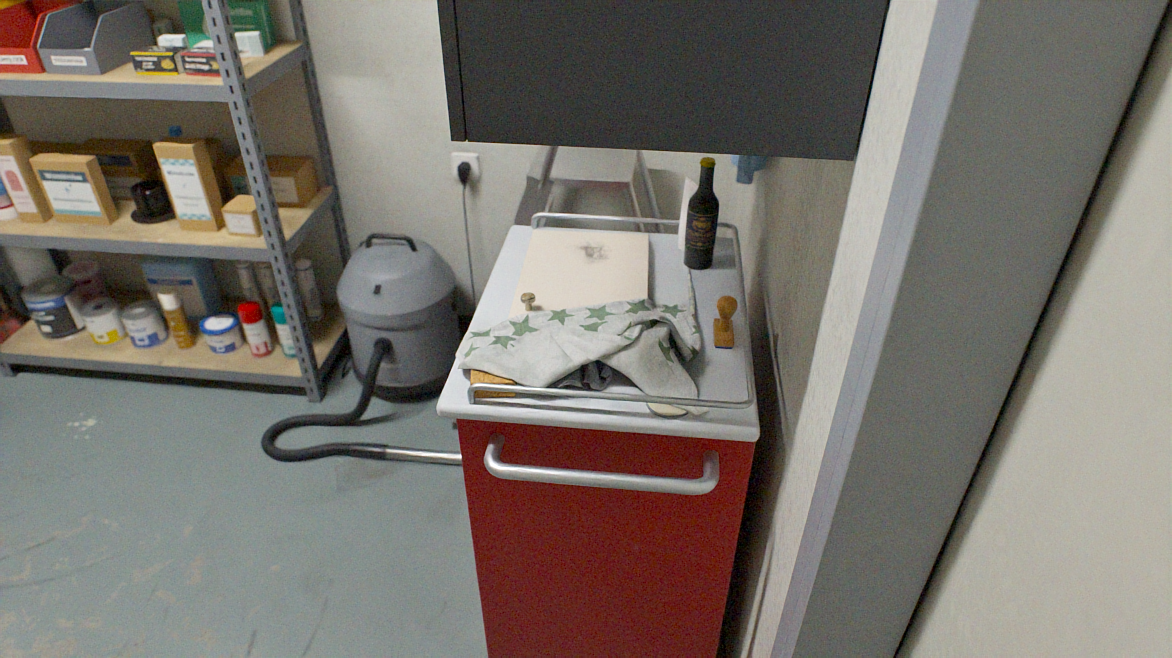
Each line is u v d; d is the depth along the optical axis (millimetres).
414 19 2000
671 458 1091
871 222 692
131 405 2282
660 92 743
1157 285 453
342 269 2493
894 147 635
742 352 1153
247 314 2218
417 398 2319
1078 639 508
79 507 1951
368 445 2093
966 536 702
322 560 1825
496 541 1243
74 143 2253
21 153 2011
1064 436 546
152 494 1991
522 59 739
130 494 1990
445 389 1080
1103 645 480
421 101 2130
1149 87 472
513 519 1206
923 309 587
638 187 2210
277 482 2031
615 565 1245
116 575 1781
